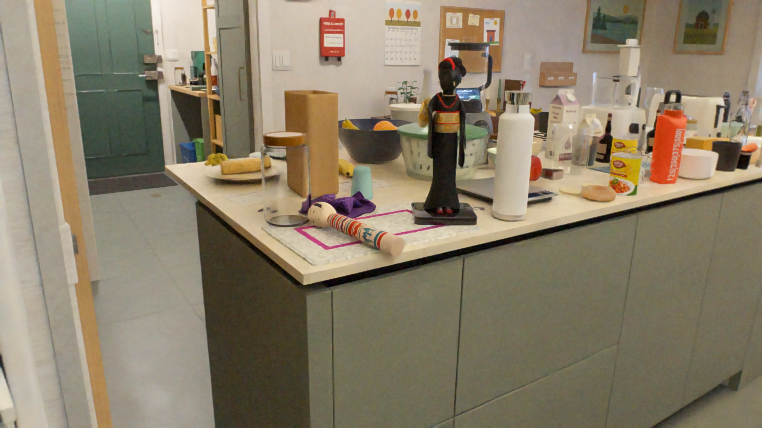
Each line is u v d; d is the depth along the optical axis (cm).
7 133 49.9
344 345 99.4
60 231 54.5
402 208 126.1
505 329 123.6
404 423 113.0
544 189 139.0
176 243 370.1
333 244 102.2
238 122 370.9
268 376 115.6
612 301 145.8
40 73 50.6
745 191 174.8
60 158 56.4
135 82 543.2
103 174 547.3
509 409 132.0
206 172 151.5
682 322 172.1
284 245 102.2
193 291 297.8
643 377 166.5
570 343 139.6
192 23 558.8
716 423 196.1
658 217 148.5
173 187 517.1
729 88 488.9
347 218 105.2
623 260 143.9
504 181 117.3
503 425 132.3
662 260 155.4
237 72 359.0
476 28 415.4
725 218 171.4
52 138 55.5
